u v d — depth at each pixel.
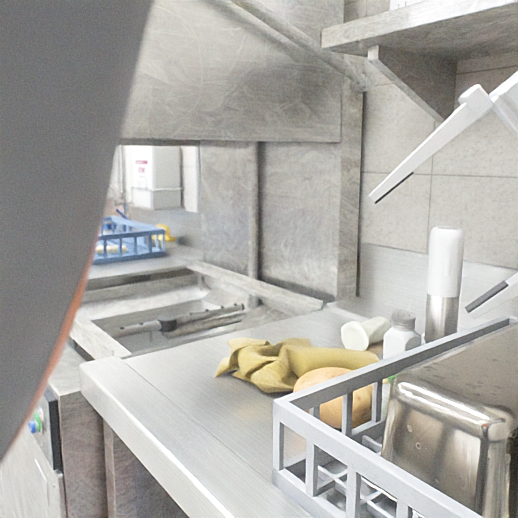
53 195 0.120
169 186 1.907
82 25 0.096
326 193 1.201
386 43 0.844
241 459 0.575
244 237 1.493
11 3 0.084
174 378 0.816
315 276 1.262
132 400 0.713
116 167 2.416
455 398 0.466
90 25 0.097
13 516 1.296
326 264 1.225
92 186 0.134
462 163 1.011
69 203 0.127
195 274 1.692
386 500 0.527
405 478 0.405
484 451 0.437
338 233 1.184
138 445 0.653
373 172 1.194
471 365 0.537
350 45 0.859
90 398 0.802
